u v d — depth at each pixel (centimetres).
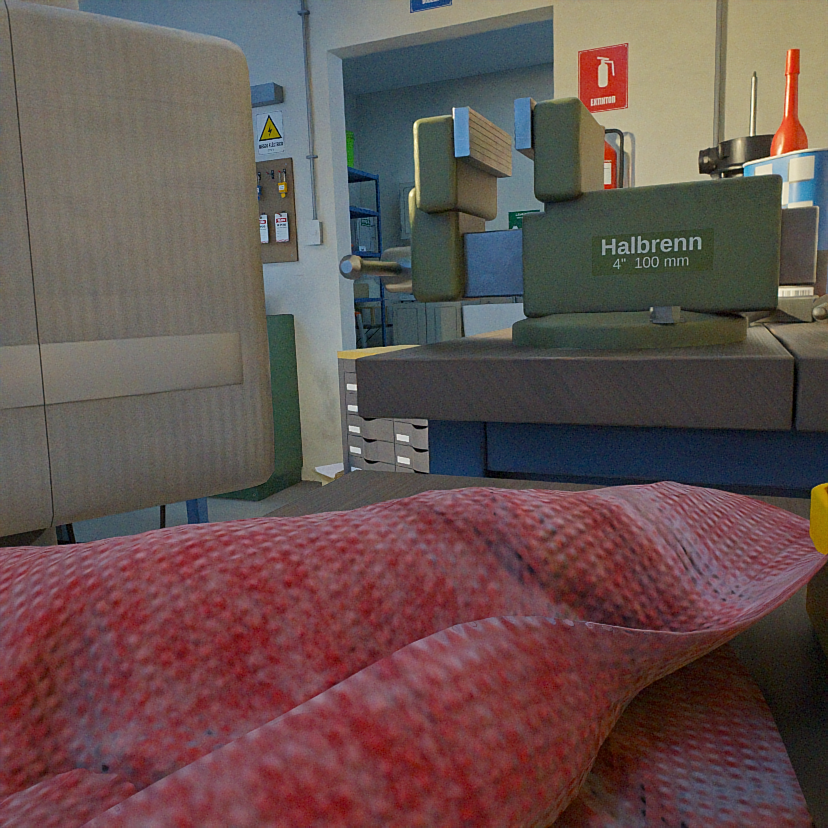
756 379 34.3
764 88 271.1
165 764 11.7
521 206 586.0
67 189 39.0
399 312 587.3
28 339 38.6
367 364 42.5
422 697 10.4
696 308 43.0
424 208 47.9
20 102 37.3
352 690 10.2
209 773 9.4
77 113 38.9
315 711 10.0
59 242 39.0
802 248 41.9
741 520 17.4
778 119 270.9
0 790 11.6
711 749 13.0
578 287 45.5
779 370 33.9
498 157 51.8
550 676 11.0
